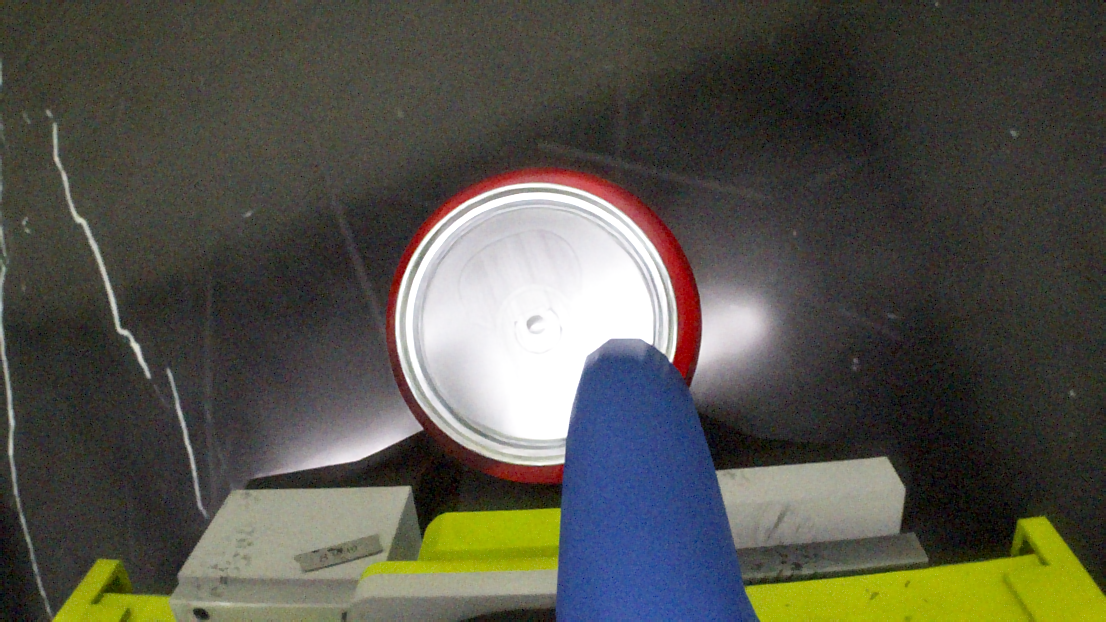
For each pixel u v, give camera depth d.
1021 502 0.265
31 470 0.293
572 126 0.280
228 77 0.291
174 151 0.291
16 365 0.294
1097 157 0.266
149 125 0.293
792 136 0.275
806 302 0.273
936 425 0.268
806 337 0.272
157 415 0.289
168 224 0.291
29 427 0.293
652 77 0.279
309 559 0.135
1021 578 0.126
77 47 0.297
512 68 0.283
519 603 0.110
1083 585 0.122
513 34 0.283
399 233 0.284
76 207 0.294
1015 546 0.142
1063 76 0.268
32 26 0.299
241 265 0.288
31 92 0.298
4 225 0.297
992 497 0.265
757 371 0.273
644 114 0.279
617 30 0.280
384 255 0.284
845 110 0.274
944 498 0.267
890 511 0.141
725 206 0.276
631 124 0.279
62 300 0.293
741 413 0.273
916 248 0.270
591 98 0.280
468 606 0.111
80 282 0.293
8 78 0.299
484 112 0.283
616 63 0.280
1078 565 0.126
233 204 0.289
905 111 0.272
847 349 0.271
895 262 0.271
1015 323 0.267
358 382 0.283
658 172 0.278
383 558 0.135
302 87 0.288
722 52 0.277
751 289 0.274
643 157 0.278
